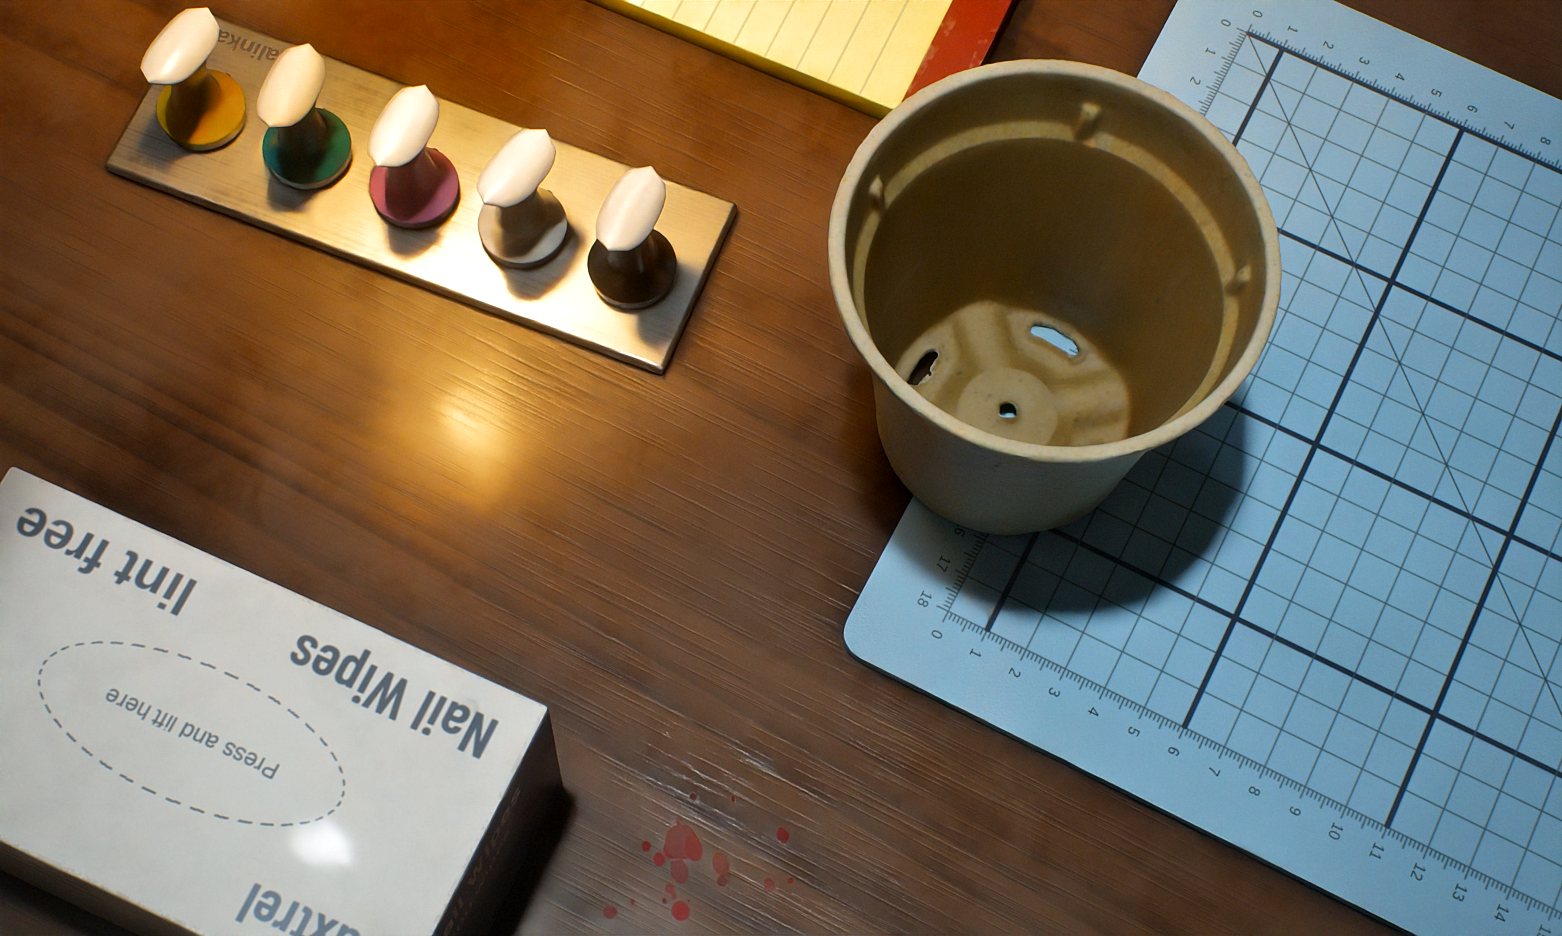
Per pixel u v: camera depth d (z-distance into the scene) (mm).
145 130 580
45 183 578
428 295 570
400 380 561
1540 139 593
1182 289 520
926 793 527
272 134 572
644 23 601
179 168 577
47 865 455
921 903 518
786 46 591
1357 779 528
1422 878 520
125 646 470
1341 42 602
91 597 473
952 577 543
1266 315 476
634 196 539
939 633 538
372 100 586
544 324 564
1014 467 489
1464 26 610
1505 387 567
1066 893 520
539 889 516
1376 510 553
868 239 500
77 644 469
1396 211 584
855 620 538
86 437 553
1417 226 583
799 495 554
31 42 593
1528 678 539
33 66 591
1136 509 551
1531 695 537
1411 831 524
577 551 546
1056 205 532
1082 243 540
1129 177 514
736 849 521
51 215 575
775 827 523
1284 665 538
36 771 459
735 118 592
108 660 468
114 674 467
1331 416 562
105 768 460
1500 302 575
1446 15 611
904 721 533
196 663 469
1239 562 547
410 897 452
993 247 546
